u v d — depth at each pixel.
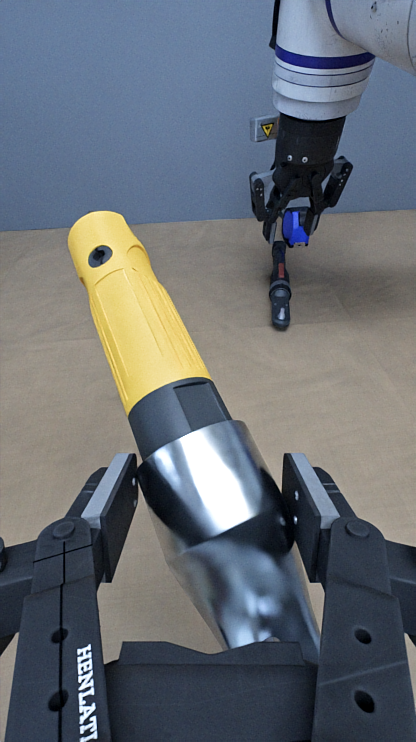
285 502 0.115
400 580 0.072
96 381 0.452
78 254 0.168
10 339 0.518
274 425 0.397
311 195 0.455
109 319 0.144
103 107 0.648
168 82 0.629
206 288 0.609
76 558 0.072
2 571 0.075
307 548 0.093
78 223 0.173
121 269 0.154
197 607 0.103
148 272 0.163
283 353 0.484
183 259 0.688
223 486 0.102
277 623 0.095
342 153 0.742
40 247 0.739
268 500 0.104
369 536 0.078
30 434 0.394
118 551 0.099
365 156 0.750
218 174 0.752
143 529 0.317
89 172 0.727
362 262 0.665
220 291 0.601
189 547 0.097
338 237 0.746
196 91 0.642
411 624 0.073
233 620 0.097
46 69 0.602
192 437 0.109
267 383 0.444
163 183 0.756
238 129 0.693
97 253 0.162
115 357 0.138
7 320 0.552
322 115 0.333
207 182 0.762
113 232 0.167
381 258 0.675
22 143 0.679
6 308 0.577
